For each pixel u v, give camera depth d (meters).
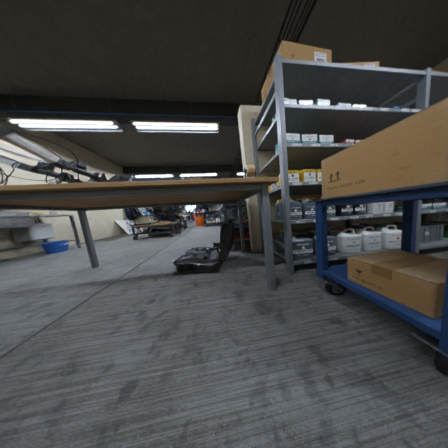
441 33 1.319
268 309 0.539
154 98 1.831
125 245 2.082
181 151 3.379
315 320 0.472
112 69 1.447
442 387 0.284
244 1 1.039
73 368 0.367
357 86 0.848
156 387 0.314
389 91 0.902
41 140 2.206
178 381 0.323
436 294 0.304
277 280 0.757
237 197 1.077
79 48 1.255
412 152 0.287
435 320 0.309
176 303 0.614
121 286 0.804
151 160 3.792
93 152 3.151
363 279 0.451
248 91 1.817
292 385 0.302
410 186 0.286
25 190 0.456
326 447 0.222
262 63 1.483
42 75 1.462
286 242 0.811
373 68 0.749
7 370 0.373
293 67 0.709
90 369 0.362
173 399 0.292
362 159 0.382
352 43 1.353
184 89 1.729
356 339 0.396
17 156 1.905
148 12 1.063
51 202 0.737
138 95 1.772
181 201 1.105
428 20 1.217
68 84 1.574
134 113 1.906
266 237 0.626
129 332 0.472
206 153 3.578
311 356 0.359
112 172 3.711
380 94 0.922
